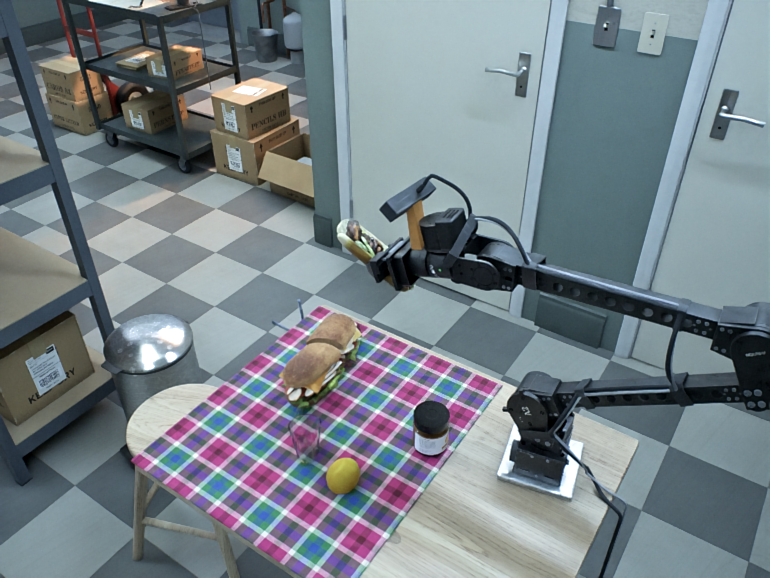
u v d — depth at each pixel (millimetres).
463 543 1152
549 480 1229
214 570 1911
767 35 1826
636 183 2245
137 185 3804
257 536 1164
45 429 2153
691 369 2481
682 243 2258
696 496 2099
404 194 1117
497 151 2487
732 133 1999
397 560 1127
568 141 2308
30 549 1968
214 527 1785
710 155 2066
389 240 3038
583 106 2216
